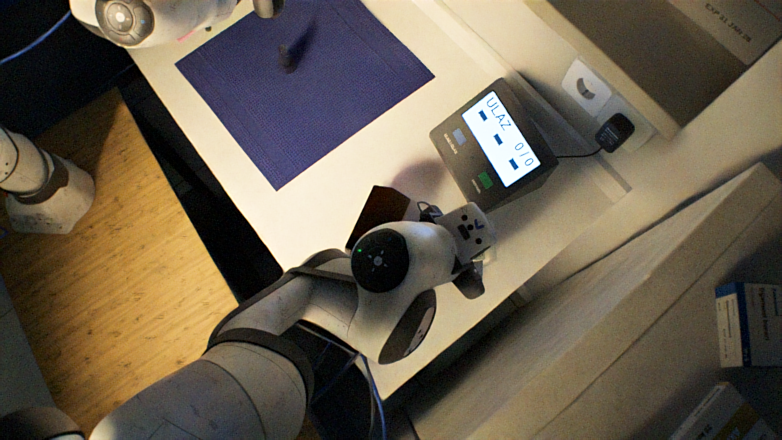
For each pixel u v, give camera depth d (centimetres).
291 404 40.7
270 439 38.4
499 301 90.6
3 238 107.4
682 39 36.4
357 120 101.1
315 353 175.2
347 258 64.7
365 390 171.5
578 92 80.6
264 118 101.3
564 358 48.8
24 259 106.0
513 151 89.4
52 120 194.5
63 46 172.7
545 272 151.2
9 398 169.2
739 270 51.4
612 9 37.1
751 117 60.5
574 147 95.5
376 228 55.5
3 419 33.8
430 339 88.6
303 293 58.9
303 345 176.1
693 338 49.3
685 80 35.2
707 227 52.8
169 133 201.0
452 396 84.9
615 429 46.7
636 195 91.4
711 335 49.3
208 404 35.5
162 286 104.3
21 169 87.8
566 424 46.9
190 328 101.7
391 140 100.1
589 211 95.7
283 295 55.6
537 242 93.8
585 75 76.5
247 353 41.6
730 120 63.7
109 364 99.3
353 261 55.1
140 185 111.2
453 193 96.7
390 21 108.8
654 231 76.1
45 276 104.8
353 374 173.1
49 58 172.3
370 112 101.7
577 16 36.9
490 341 131.3
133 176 111.9
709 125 67.3
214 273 105.2
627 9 37.1
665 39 36.3
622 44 36.1
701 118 67.7
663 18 36.9
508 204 96.1
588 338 49.4
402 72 104.5
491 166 91.6
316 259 62.8
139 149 113.9
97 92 199.7
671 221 71.0
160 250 106.7
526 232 94.4
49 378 98.3
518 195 93.2
